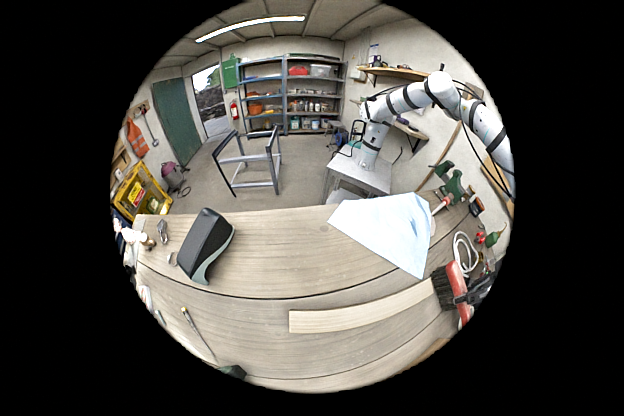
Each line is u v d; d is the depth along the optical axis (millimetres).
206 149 2258
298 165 1884
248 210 1305
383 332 117
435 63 295
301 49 1418
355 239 269
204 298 137
